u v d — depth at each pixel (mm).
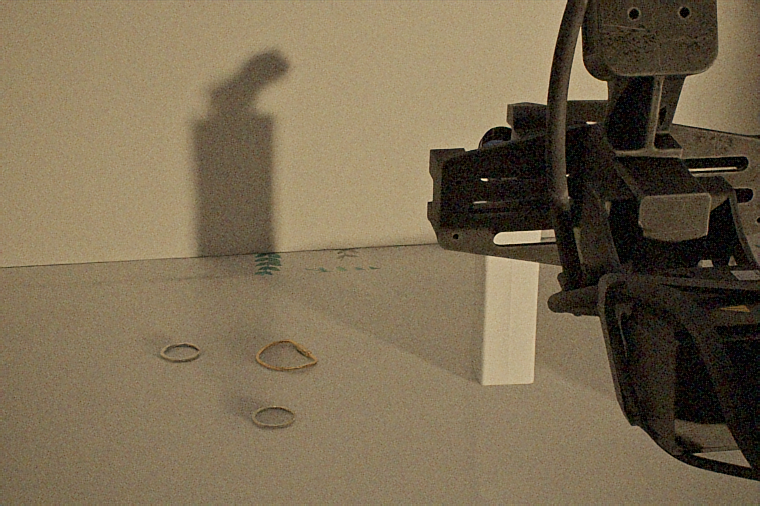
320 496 1005
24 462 1045
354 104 1377
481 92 1393
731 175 656
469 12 1364
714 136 646
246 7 1329
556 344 1229
